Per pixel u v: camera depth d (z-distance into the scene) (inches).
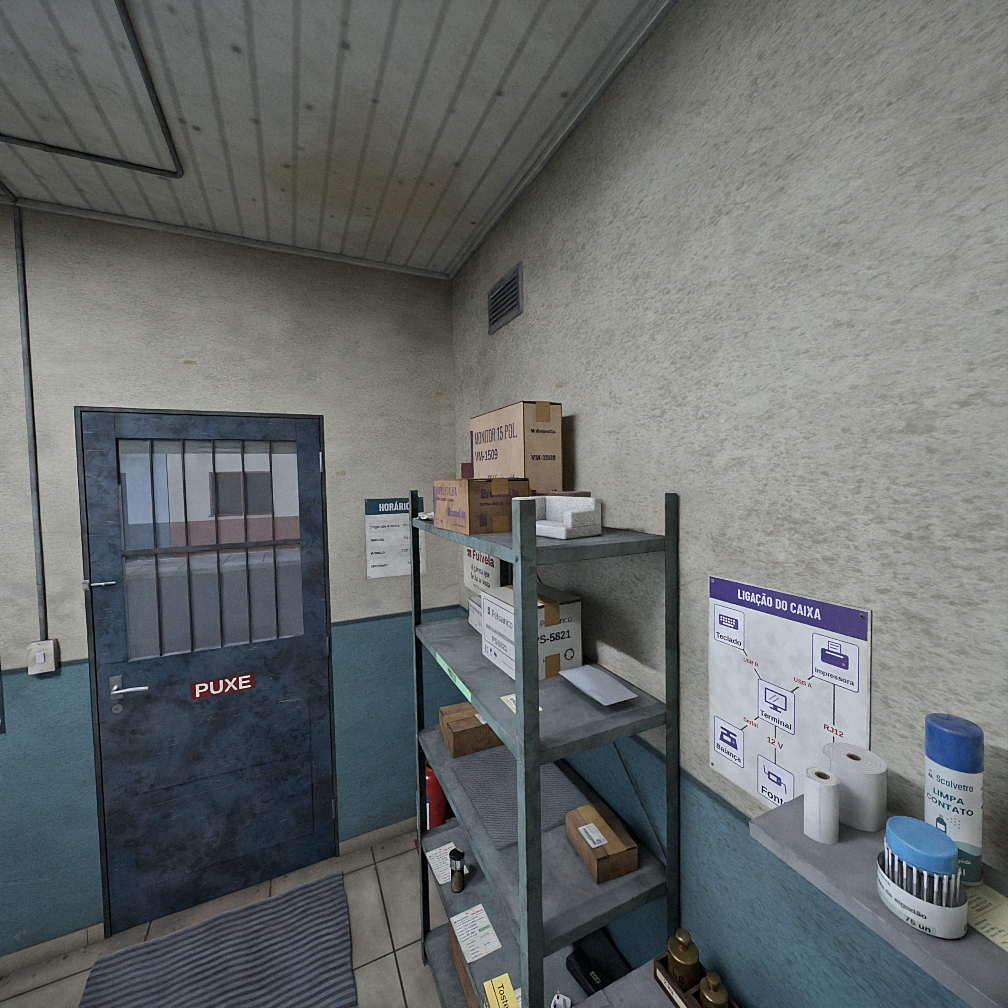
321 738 85.77
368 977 66.32
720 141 35.66
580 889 40.86
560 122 53.50
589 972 47.25
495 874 42.58
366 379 87.19
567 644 49.33
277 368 80.70
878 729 27.34
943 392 24.08
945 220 23.76
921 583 25.21
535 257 62.33
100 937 72.26
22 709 67.71
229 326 77.43
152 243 72.65
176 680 75.83
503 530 46.66
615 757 50.35
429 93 49.10
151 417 73.37
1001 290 22.00
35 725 68.38
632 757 47.76
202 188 64.23
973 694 23.43
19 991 65.40
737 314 34.86
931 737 21.58
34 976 67.36
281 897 78.91
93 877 71.84
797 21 30.11
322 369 83.83
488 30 42.29
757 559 34.08
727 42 34.80
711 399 37.27
